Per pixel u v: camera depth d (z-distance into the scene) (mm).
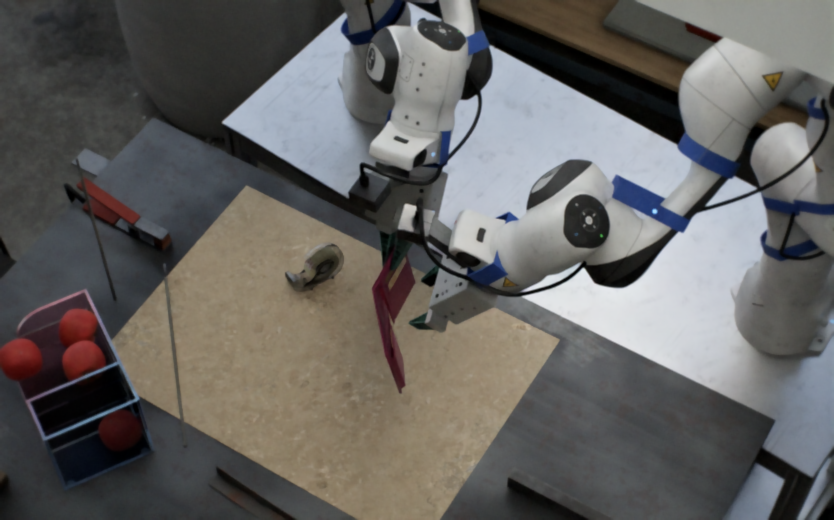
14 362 2150
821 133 2014
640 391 2313
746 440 2261
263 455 2245
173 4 3320
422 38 1971
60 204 3623
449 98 1997
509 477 2192
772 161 2201
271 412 2289
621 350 2358
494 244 1918
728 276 2527
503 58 2828
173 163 2586
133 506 2195
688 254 2555
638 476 2225
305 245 2479
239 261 2459
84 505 2196
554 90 2779
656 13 3648
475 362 2343
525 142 2704
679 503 2198
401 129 2019
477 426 2275
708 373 2413
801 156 2179
